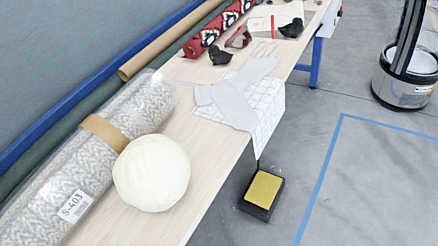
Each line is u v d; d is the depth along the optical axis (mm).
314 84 1812
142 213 564
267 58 870
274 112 782
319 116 1650
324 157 1420
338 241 1081
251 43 1007
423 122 1396
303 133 1582
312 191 1292
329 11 1153
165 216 545
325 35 1262
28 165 827
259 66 860
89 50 1113
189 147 676
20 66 870
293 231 1171
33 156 844
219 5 1464
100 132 566
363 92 1707
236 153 625
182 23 1253
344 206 1189
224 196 1398
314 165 1400
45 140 882
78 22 1022
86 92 1079
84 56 1101
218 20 1064
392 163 1275
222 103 760
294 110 1745
